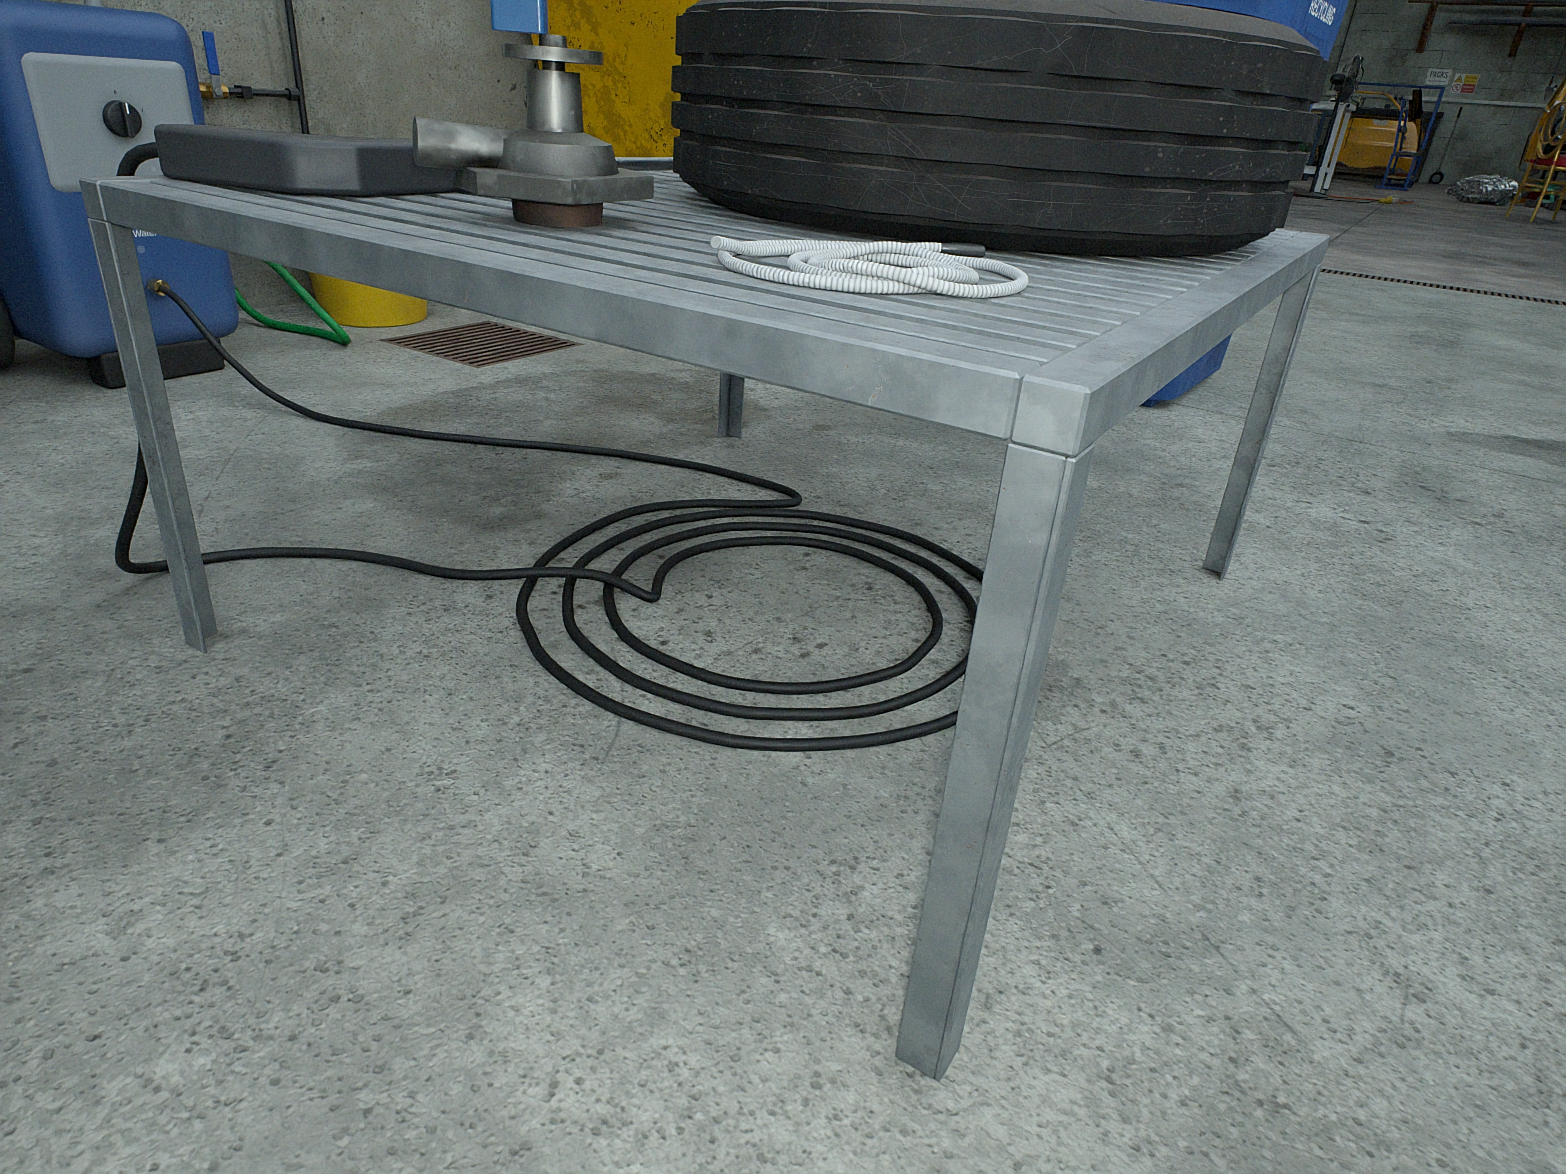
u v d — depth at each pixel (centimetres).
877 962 65.5
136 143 152.1
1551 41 1358.3
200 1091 54.1
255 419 153.4
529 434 156.3
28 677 87.6
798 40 70.0
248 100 205.0
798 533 128.6
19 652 91.1
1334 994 65.9
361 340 201.1
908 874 73.2
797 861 73.6
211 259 167.1
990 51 65.3
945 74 67.0
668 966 64.0
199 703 86.0
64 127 143.8
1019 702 45.8
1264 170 74.3
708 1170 52.1
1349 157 1332.4
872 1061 58.8
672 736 86.6
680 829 75.9
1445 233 646.2
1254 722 95.4
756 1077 57.2
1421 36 1427.4
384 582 108.4
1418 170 1444.8
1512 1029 64.3
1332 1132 56.7
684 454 153.0
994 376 41.0
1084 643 107.3
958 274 56.7
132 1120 52.3
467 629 100.6
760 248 63.2
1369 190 1119.6
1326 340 277.0
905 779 83.5
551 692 91.4
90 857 68.9
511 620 102.9
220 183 76.8
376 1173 50.8
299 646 95.4
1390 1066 61.1
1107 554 129.7
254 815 73.9
